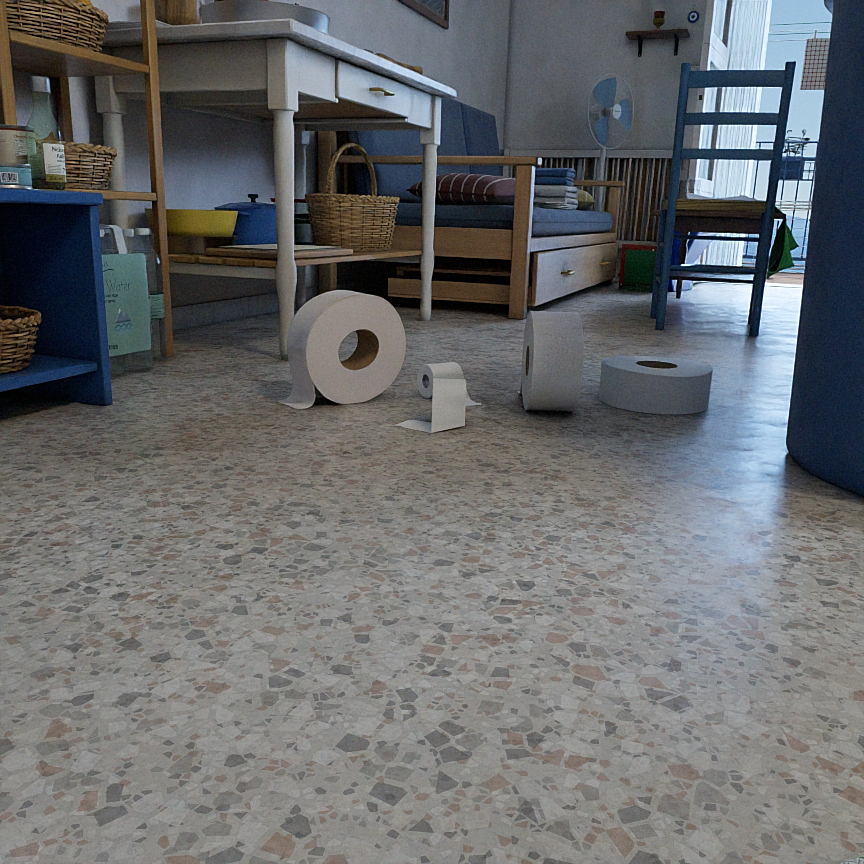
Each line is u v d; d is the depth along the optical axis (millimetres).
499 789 567
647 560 955
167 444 1358
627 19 5070
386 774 579
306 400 1654
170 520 1032
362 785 567
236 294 2901
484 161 3023
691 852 516
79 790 554
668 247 2877
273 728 626
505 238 3076
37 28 1702
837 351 1211
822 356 1247
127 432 1422
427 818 538
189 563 910
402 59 3916
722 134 5141
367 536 1001
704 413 1693
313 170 3283
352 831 525
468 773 583
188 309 2650
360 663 720
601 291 4418
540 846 517
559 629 790
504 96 5413
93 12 1795
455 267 3420
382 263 3986
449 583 880
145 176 2409
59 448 1318
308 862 499
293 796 554
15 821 525
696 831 534
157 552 936
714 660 743
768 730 643
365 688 682
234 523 1029
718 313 3537
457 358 2245
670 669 725
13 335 1419
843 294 1192
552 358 1561
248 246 2291
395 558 940
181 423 1491
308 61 2045
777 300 4214
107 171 1922
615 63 5153
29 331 1461
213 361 2094
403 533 1013
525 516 1083
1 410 1544
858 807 561
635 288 4532
